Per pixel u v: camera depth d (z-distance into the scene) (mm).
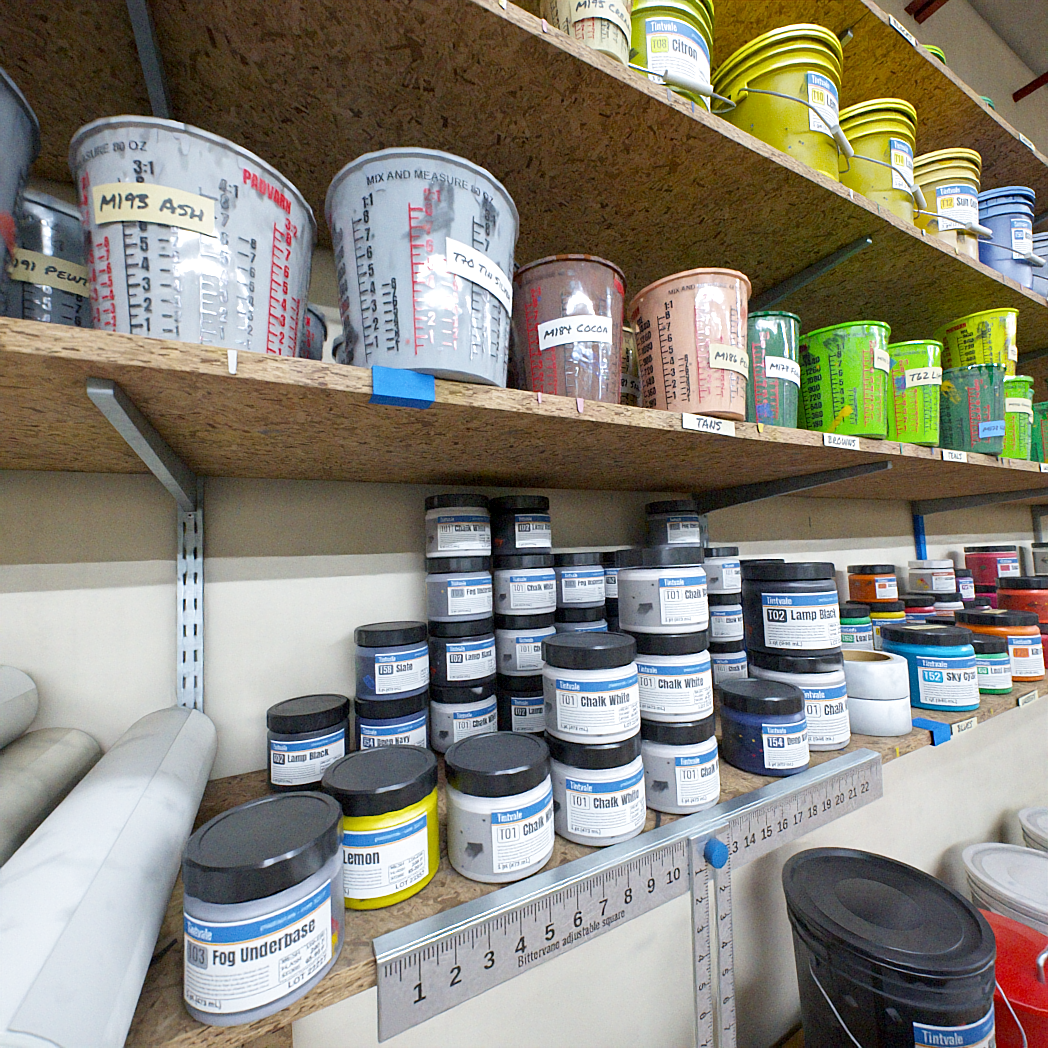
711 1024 435
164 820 349
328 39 429
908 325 1043
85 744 521
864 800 563
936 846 1377
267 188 357
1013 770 1636
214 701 616
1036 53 2177
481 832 384
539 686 690
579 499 899
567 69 463
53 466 524
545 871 397
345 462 565
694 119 523
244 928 273
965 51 1912
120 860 285
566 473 700
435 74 463
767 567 634
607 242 724
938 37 1803
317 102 487
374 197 352
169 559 605
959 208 844
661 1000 899
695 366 495
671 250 750
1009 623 866
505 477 714
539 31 434
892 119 744
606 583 813
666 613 482
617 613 796
